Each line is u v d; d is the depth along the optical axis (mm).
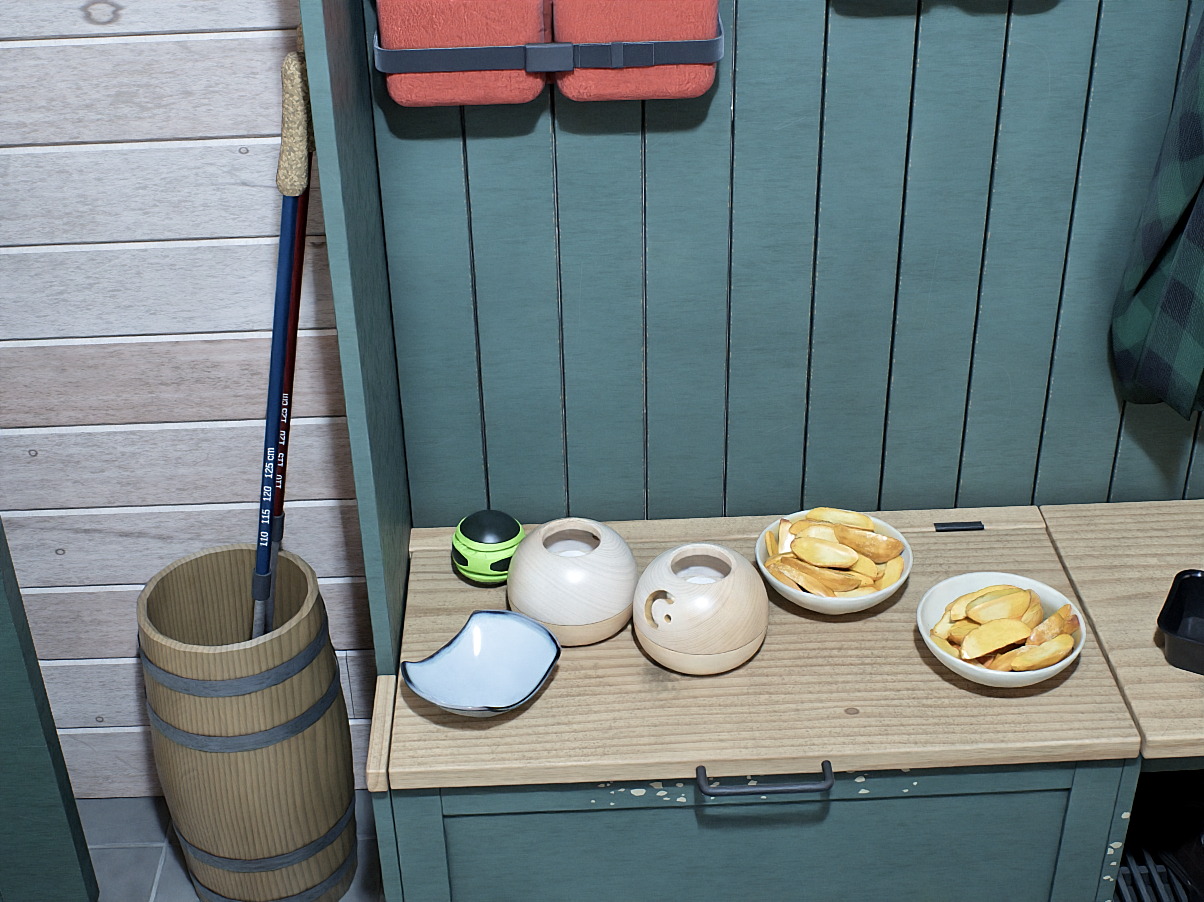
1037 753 1694
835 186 1826
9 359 1921
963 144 1805
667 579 1762
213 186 1817
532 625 1786
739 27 1727
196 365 1935
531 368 1935
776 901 1830
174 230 1843
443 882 1786
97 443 1986
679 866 1795
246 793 1940
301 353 1931
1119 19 1735
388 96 1753
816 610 1834
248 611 2075
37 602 2109
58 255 1853
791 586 1844
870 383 1962
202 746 1907
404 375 1934
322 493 2036
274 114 1776
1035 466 2034
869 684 1774
